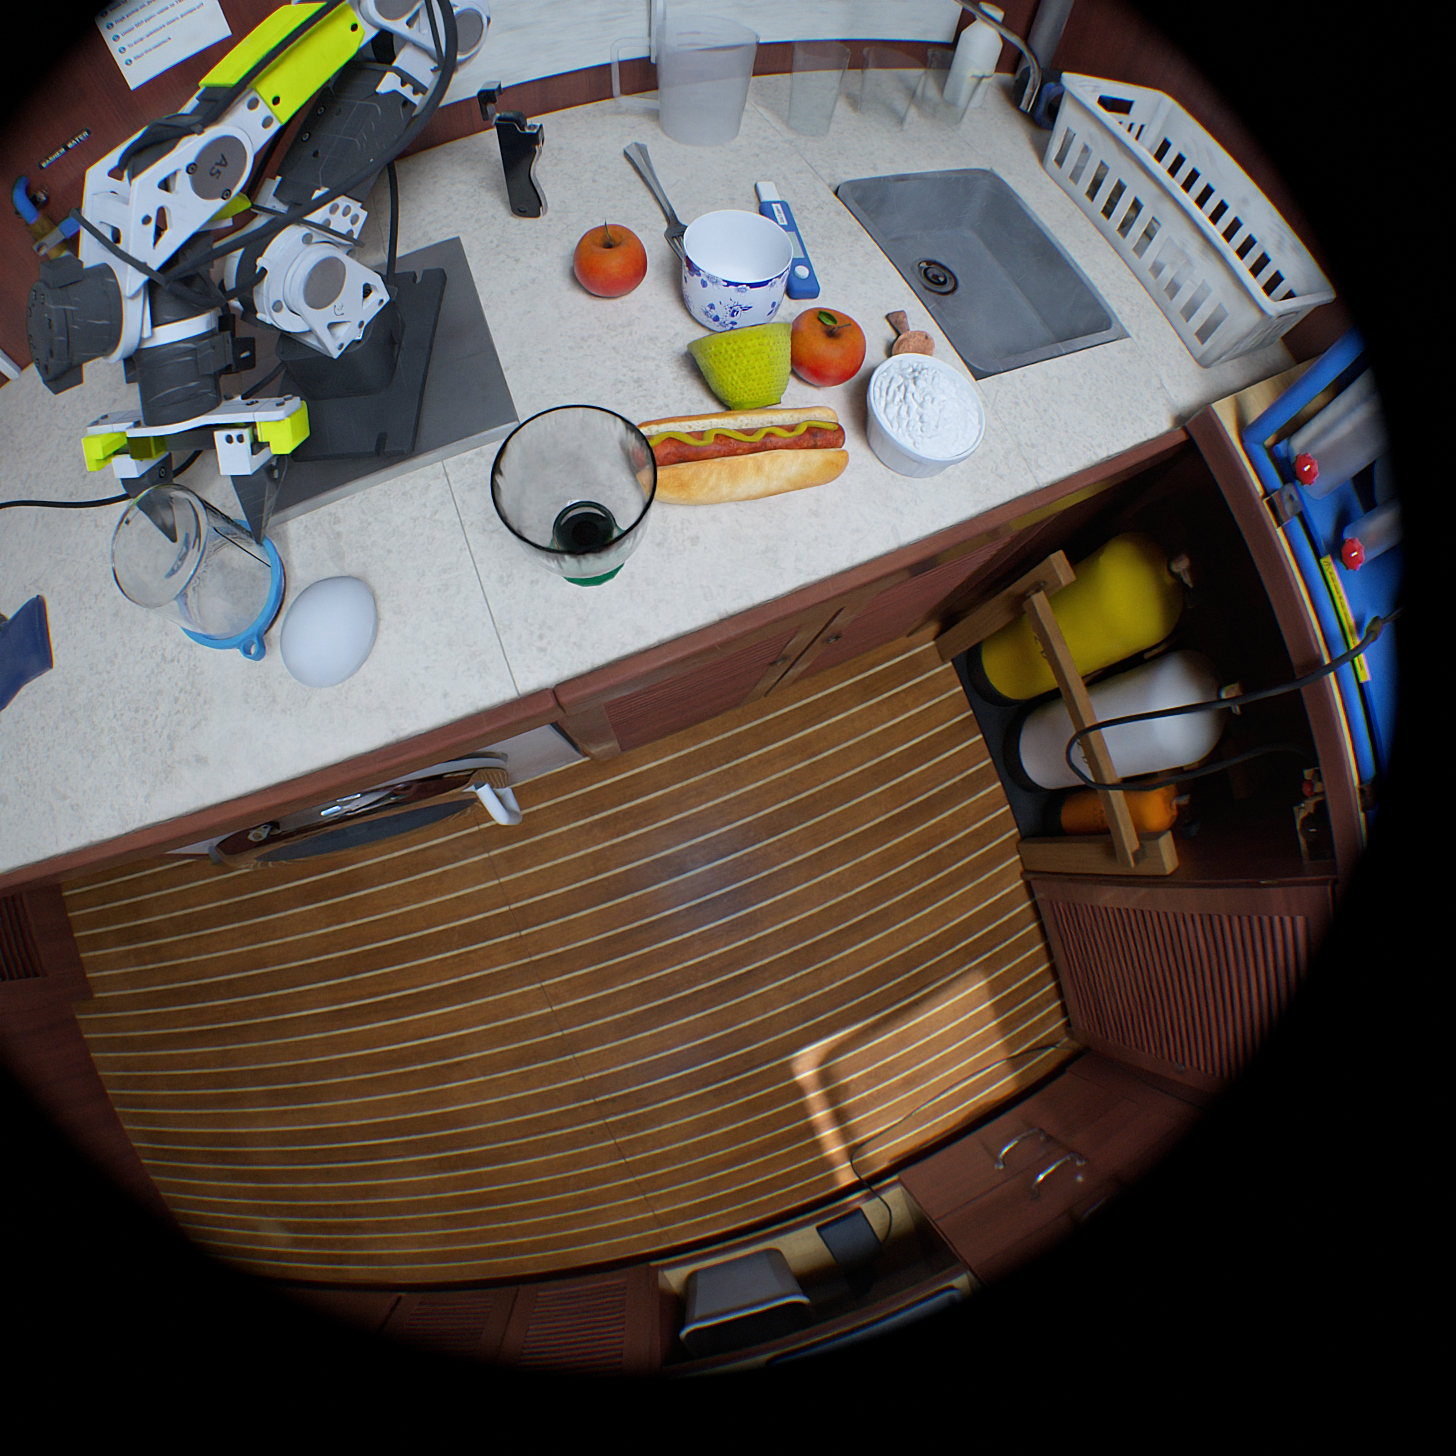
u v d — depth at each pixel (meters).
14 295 0.503
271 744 0.456
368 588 0.453
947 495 0.496
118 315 0.276
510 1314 0.762
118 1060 1.098
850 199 0.595
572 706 0.464
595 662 0.468
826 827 1.274
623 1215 1.021
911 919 1.206
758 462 0.461
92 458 0.354
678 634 0.472
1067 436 0.511
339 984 1.197
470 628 0.477
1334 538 0.386
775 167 0.612
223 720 0.462
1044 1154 0.747
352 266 0.410
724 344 0.464
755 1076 1.123
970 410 0.463
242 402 0.371
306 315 0.399
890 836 1.261
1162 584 0.779
